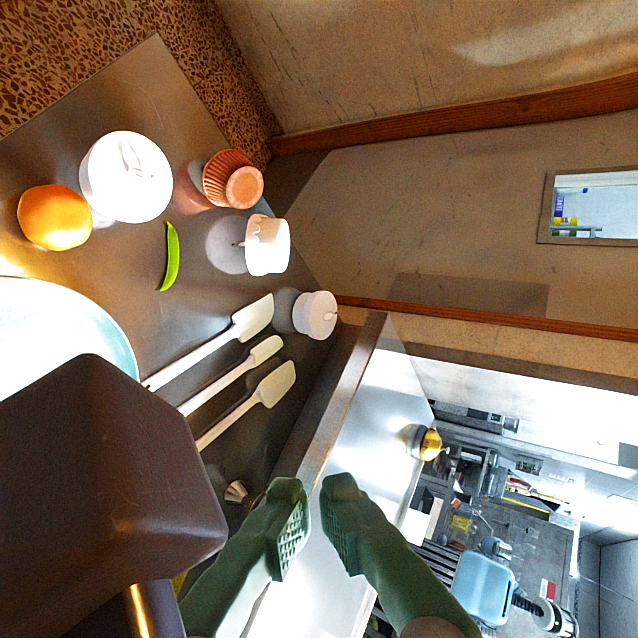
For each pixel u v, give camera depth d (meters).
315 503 0.487
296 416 0.702
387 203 1.164
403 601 0.097
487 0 0.961
